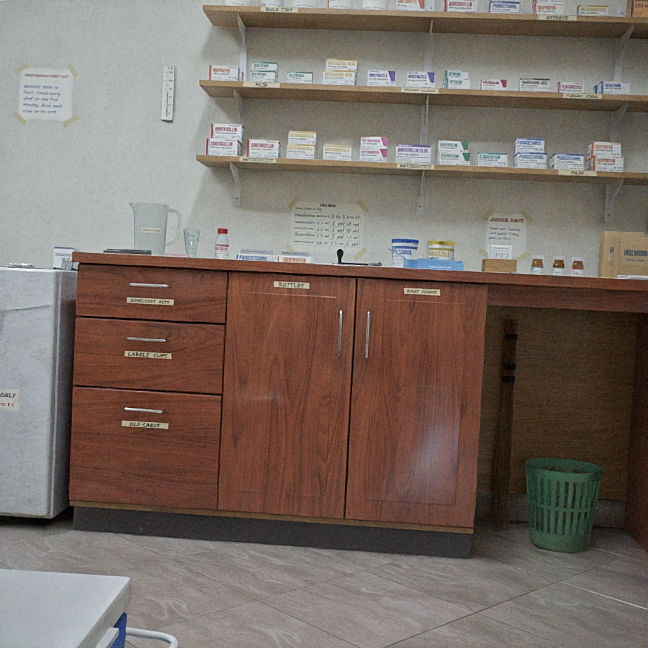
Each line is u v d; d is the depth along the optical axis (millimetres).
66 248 3023
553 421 3165
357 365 2663
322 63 3200
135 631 1560
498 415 3179
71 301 2883
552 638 2123
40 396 2745
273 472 2693
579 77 3135
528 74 3148
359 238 3216
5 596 1423
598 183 3123
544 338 3155
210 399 2701
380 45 3182
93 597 1438
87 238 3291
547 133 3152
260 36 3212
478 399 2641
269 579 2440
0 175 3305
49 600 1415
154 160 3260
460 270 2621
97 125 3270
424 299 2640
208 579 2415
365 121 3197
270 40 3210
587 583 2544
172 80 3231
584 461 3163
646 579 2608
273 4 3045
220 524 2776
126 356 2715
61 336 2810
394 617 2206
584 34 3079
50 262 3305
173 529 2788
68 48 3266
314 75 3204
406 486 2665
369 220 3211
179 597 2268
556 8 2991
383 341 2652
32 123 3288
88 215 3287
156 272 2697
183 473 2717
